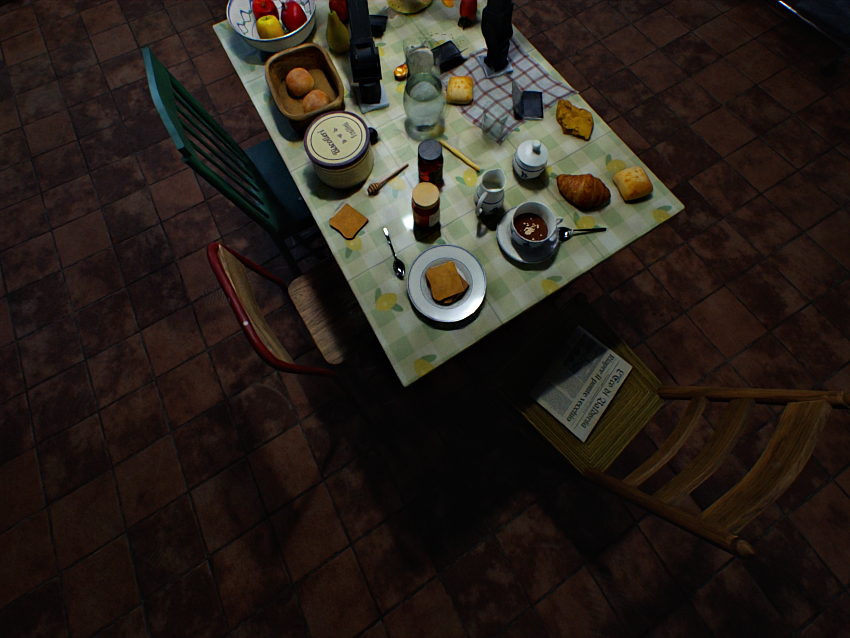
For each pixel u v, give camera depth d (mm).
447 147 963
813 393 684
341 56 1092
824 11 1945
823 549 1311
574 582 1290
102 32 2264
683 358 1534
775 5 2188
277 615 1280
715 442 788
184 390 1540
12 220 1834
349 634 1257
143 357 1591
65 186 1895
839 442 1421
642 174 883
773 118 1925
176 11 2310
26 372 1583
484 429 1462
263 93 1052
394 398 1510
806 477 1384
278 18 1099
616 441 1026
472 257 844
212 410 1511
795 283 1630
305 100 972
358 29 875
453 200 918
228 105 2053
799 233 1710
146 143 1977
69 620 1295
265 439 1469
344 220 898
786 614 1254
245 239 1770
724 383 1498
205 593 1307
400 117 1010
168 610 1295
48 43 2235
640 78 2042
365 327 1141
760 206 1760
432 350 795
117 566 1342
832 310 1587
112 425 1502
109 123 2027
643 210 896
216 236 1780
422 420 1479
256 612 1287
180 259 1748
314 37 1121
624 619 1255
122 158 1952
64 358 1599
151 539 1366
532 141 881
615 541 1328
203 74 2134
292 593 1300
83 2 2348
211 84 2109
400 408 1496
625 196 891
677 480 770
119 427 1499
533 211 852
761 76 2019
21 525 1395
